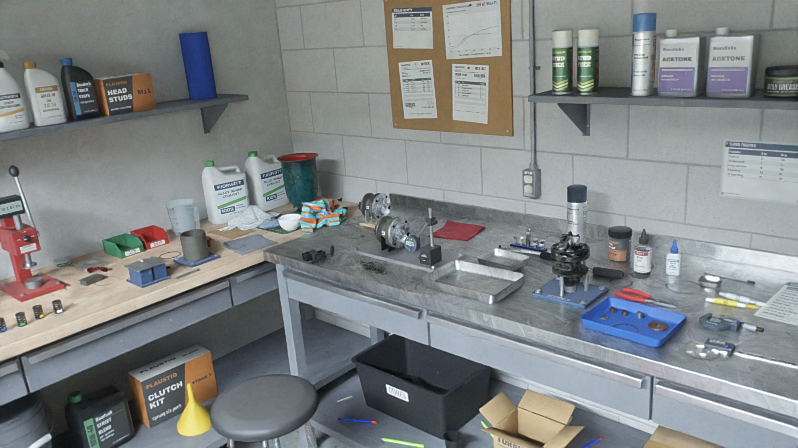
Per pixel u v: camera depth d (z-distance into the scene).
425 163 2.885
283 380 2.194
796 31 1.837
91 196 2.732
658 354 1.590
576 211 2.210
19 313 2.085
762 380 1.451
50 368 2.090
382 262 2.331
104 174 2.759
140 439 2.661
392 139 2.978
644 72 1.951
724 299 1.813
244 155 3.261
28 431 2.228
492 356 1.944
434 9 2.616
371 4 2.843
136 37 2.772
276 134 3.386
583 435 2.473
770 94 1.751
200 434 2.664
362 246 2.476
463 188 2.782
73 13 2.574
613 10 2.159
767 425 1.428
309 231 2.761
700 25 1.997
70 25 2.572
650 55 1.938
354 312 2.324
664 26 2.067
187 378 2.815
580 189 2.186
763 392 1.411
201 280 2.418
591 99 2.037
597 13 2.197
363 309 2.286
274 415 2.001
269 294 3.509
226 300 2.549
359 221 2.828
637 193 2.276
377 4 2.820
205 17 2.993
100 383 2.884
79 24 2.596
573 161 2.405
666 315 1.744
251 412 2.025
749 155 2.001
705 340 1.638
